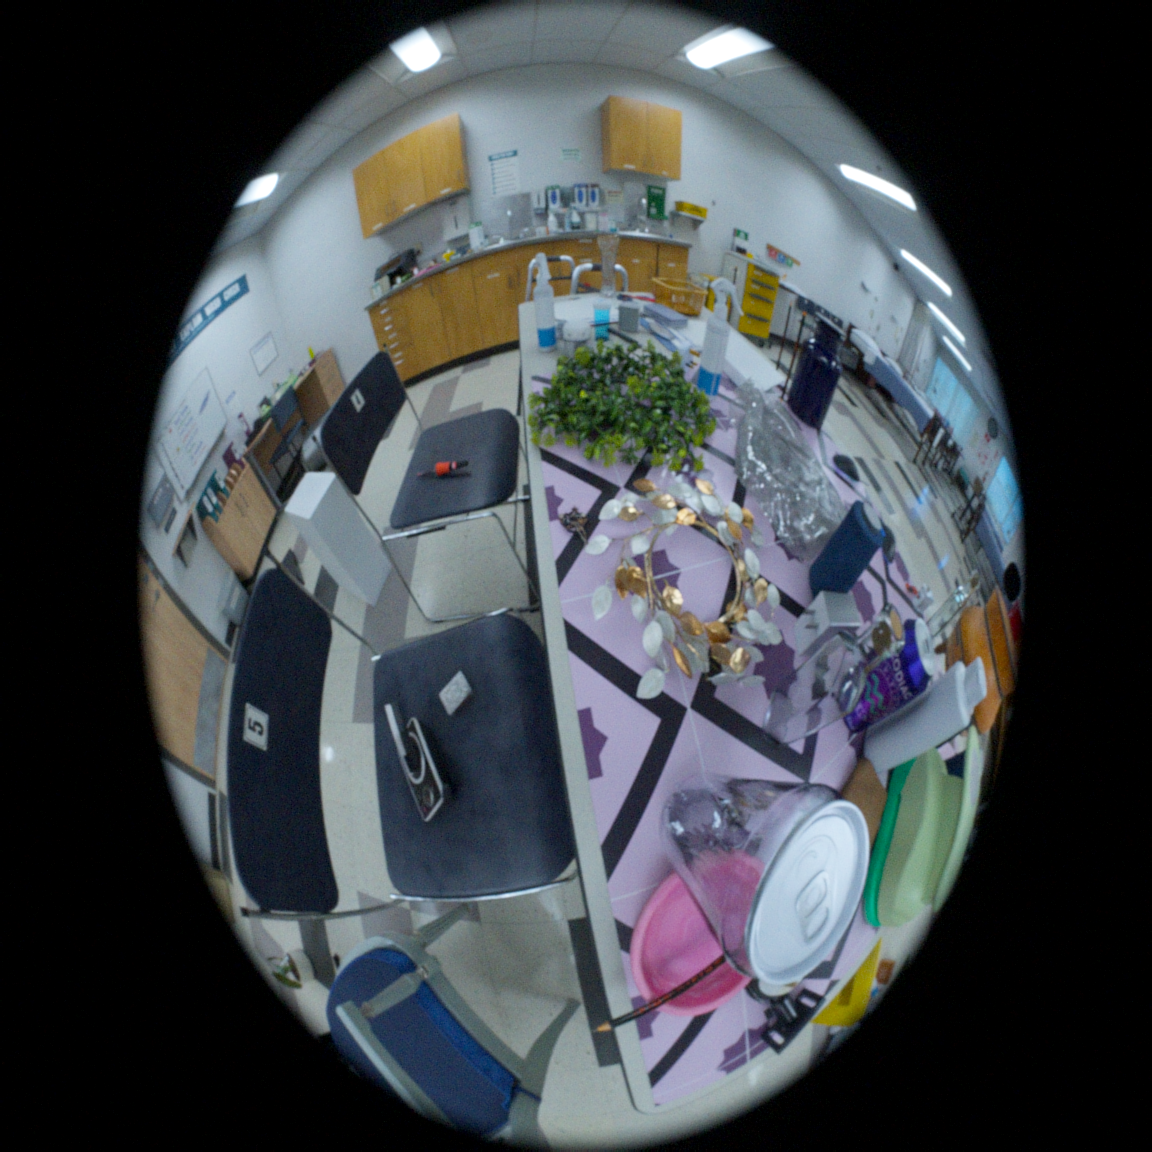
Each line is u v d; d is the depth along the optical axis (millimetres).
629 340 583
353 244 1323
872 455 1755
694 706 224
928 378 2587
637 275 2040
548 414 434
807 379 392
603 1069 249
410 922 526
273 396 1306
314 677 363
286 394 1298
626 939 136
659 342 598
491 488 802
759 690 223
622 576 267
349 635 1070
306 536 873
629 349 478
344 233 1171
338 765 774
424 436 974
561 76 712
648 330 619
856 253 1525
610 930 141
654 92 835
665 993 90
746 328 2479
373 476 1648
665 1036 77
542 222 1924
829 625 185
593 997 442
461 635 585
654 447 358
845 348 2533
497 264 1773
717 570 287
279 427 1274
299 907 108
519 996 436
